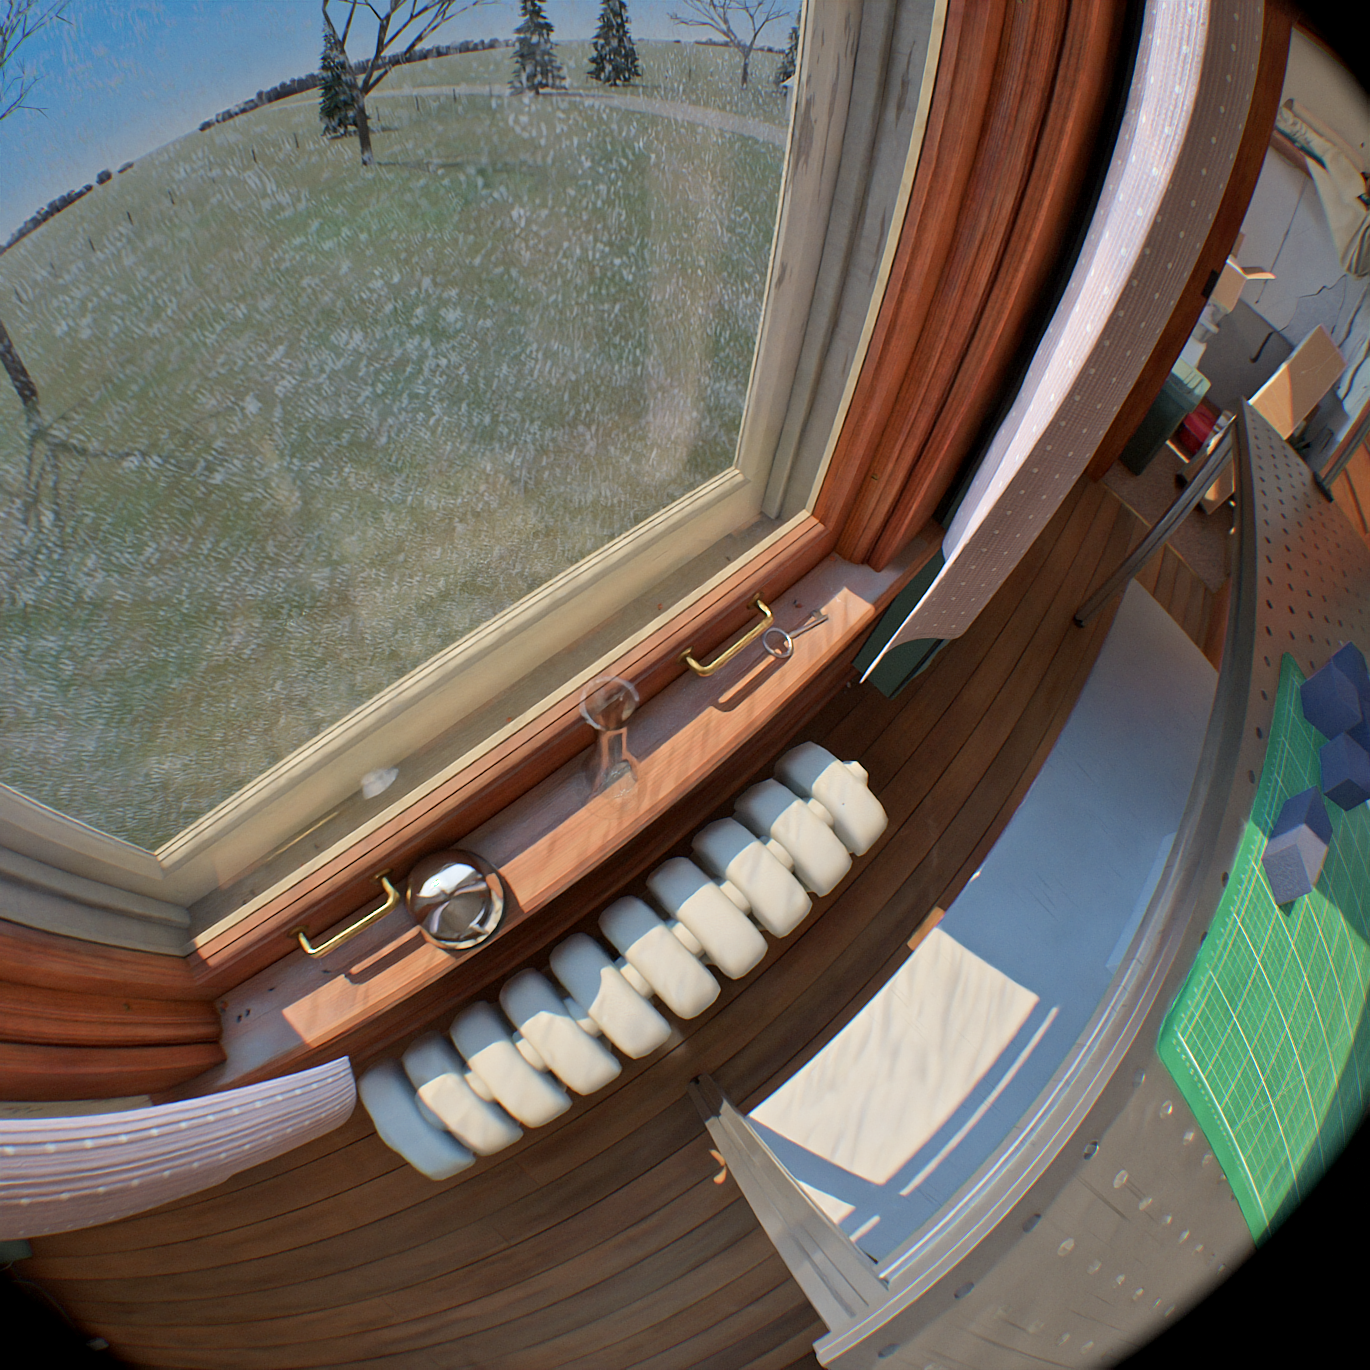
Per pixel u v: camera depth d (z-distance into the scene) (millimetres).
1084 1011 552
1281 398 1064
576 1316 431
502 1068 402
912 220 287
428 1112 378
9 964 136
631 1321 423
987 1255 98
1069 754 818
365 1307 383
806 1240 209
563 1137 683
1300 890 144
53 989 171
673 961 464
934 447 442
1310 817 162
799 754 594
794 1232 227
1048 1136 146
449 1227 550
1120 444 1414
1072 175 234
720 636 529
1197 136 97
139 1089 227
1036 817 761
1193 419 1653
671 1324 415
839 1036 605
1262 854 191
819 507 531
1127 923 620
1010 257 285
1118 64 195
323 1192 555
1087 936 628
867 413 426
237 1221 455
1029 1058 530
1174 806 727
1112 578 1081
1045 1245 89
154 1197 82
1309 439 1163
